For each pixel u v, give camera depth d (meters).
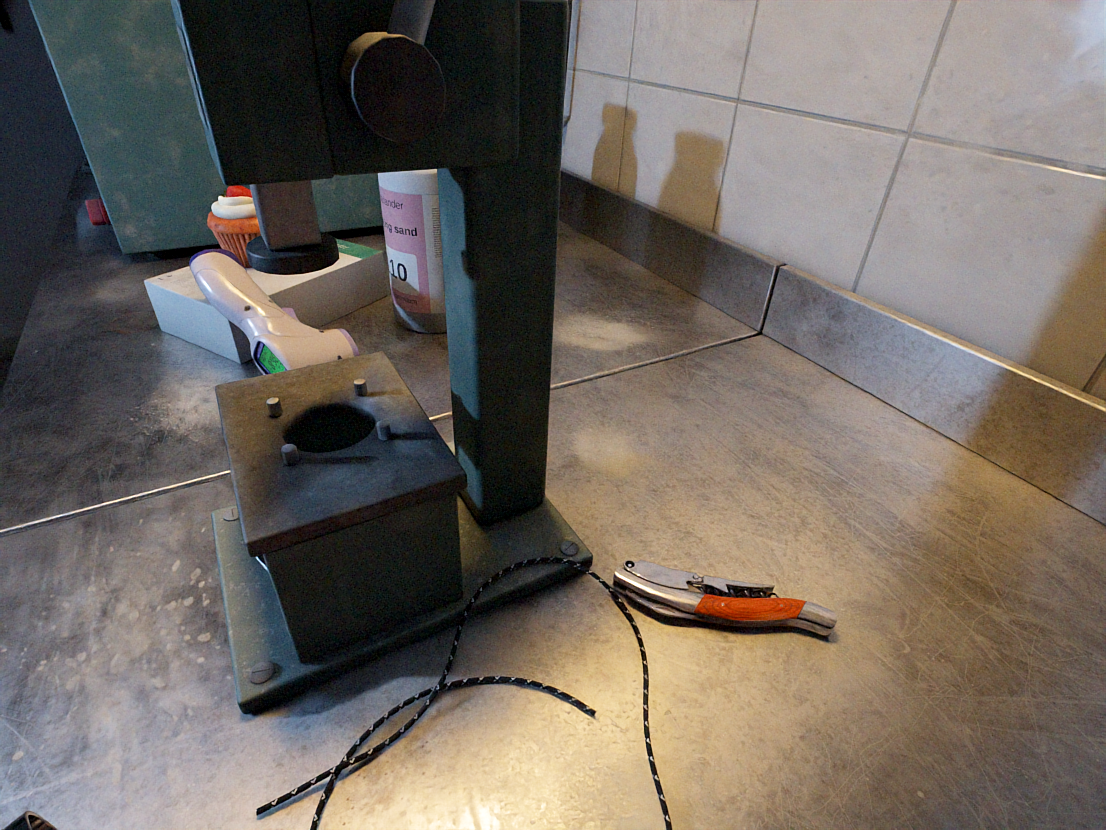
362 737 0.282
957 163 0.469
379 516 0.276
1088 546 0.416
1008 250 0.454
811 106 0.565
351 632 0.308
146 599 0.345
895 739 0.297
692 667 0.325
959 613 0.363
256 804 0.261
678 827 0.261
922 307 0.521
